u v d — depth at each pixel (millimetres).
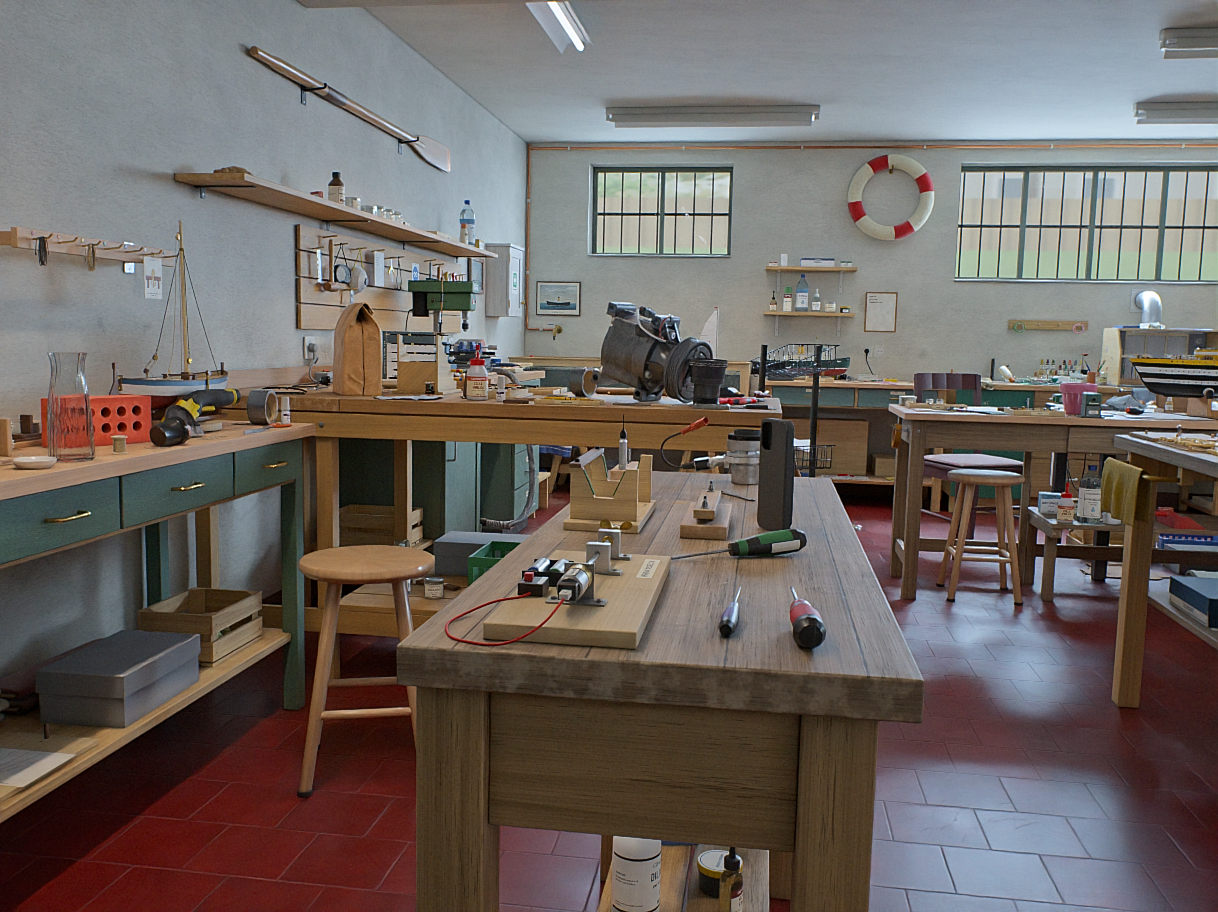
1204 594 2765
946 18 4373
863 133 6811
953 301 7088
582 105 6170
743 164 7197
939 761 2681
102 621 2807
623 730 877
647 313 3283
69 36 2585
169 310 3064
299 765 2569
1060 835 2289
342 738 2745
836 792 840
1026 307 7022
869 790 836
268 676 3223
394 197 4852
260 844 2170
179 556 3168
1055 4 4164
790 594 1063
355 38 4333
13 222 2419
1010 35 4592
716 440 2905
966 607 4261
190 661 2458
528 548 1264
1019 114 6152
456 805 891
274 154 3670
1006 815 2381
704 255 7292
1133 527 3057
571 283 7453
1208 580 2934
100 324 2749
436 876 901
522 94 5922
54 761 1991
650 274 7374
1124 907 2000
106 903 1936
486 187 6405
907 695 803
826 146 7066
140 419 2318
